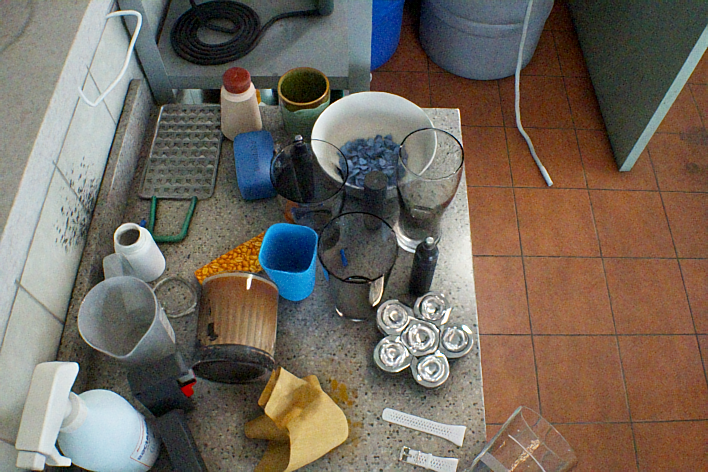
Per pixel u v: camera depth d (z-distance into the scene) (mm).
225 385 710
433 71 2162
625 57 1853
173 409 666
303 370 720
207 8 1004
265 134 847
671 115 2070
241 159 825
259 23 981
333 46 963
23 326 596
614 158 1971
